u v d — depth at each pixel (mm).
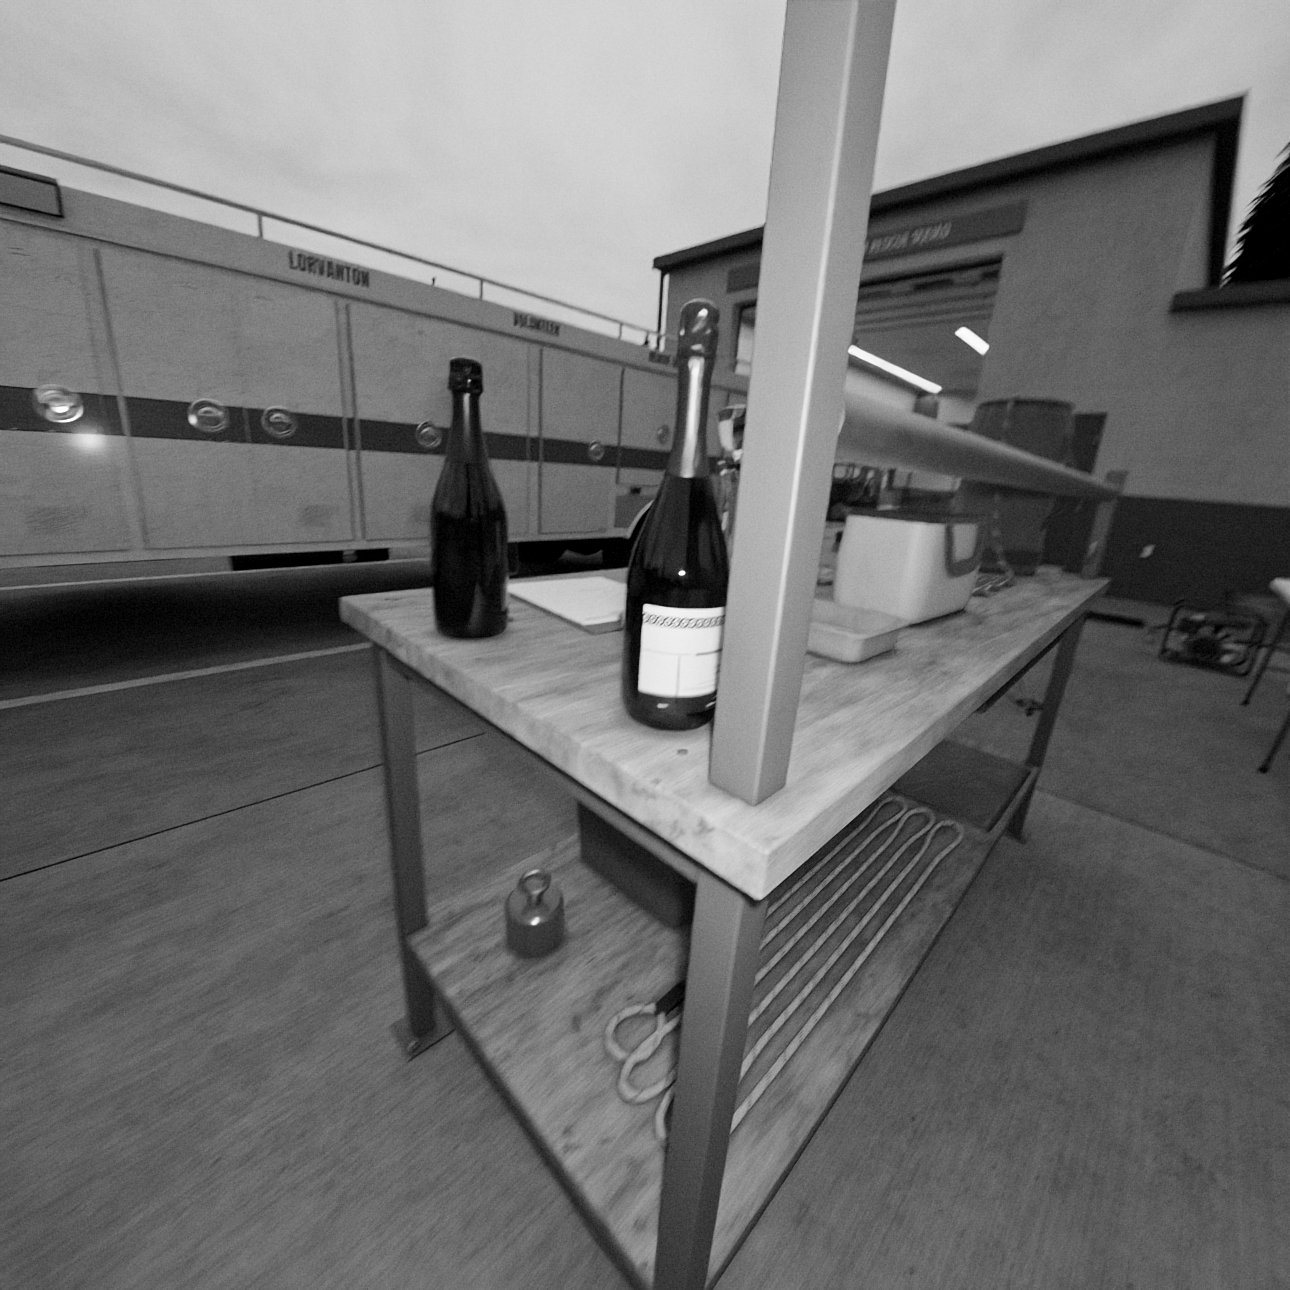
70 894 1290
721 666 351
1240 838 1829
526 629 705
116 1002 1046
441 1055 1005
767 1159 663
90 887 1317
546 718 459
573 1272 732
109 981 1087
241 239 2470
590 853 1140
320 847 1523
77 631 3090
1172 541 6147
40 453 2180
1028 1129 937
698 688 433
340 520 3052
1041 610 1048
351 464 3035
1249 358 5486
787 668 337
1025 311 6759
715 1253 575
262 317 2587
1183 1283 741
